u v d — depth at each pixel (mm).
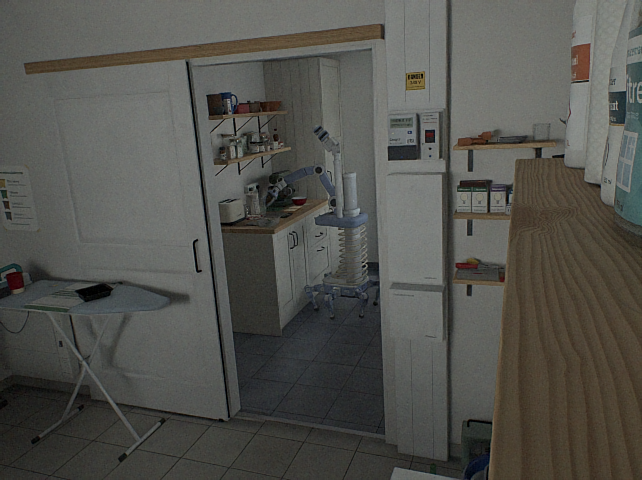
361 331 4342
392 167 2440
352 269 4613
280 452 2885
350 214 4490
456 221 2466
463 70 2292
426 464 2721
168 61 2715
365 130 5629
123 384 3418
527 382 186
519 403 174
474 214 2301
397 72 2326
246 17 2569
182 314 3110
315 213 4996
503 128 2295
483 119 2314
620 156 356
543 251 337
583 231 378
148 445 3027
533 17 2153
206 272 2969
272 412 3270
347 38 2365
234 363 3242
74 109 3002
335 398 3377
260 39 2506
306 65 5031
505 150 2315
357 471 2700
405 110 2355
